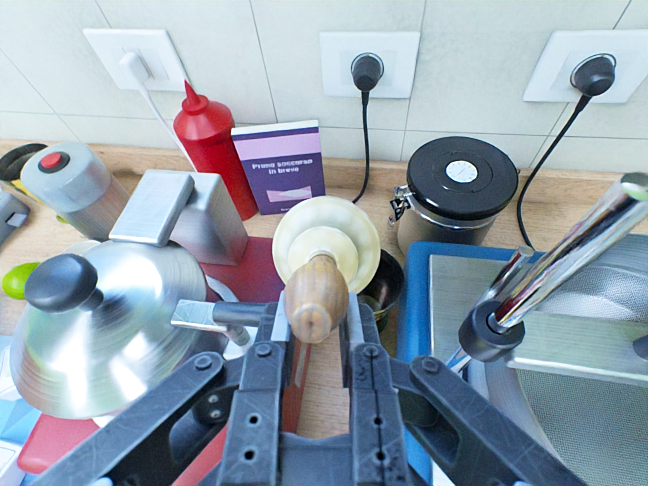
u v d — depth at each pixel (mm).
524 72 420
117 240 244
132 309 207
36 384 197
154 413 92
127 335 199
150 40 450
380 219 579
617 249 271
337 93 472
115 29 452
